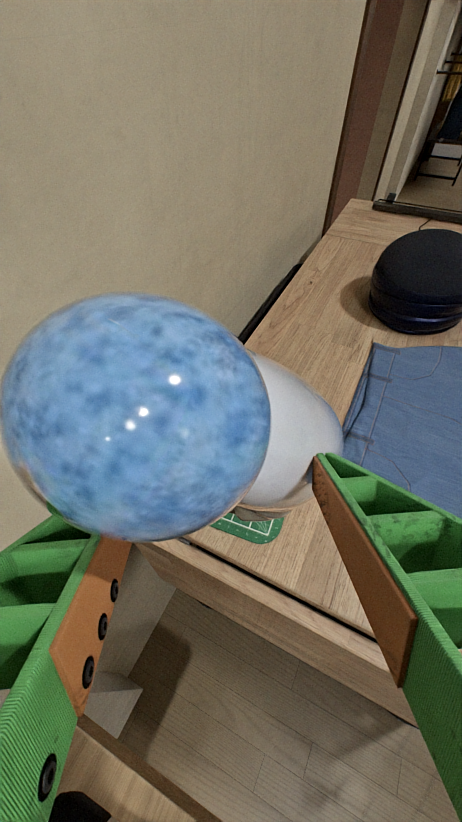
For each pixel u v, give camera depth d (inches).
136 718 39.17
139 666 42.18
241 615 21.83
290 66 24.79
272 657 42.56
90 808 14.00
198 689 40.71
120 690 30.46
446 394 22.53
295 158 31.79
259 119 23.47
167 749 37.53
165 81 15.08
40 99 10.86
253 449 2.06
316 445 3.82
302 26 24.32
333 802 34.91
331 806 34.74
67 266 13.89
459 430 20.70
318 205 44.54
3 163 10.56
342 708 39.45
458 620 2.22
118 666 37.09
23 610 2.07
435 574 2.12
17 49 9.87
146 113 14.76
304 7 23.64
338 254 34.97
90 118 12.57
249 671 41.72
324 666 21.28
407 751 37.16
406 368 24.08
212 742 37.83
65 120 11.79
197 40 15.92
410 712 18.97
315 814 34.42
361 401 22.39
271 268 36.55
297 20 23.41
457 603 2.15
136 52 13.31
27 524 16.99
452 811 34.41
